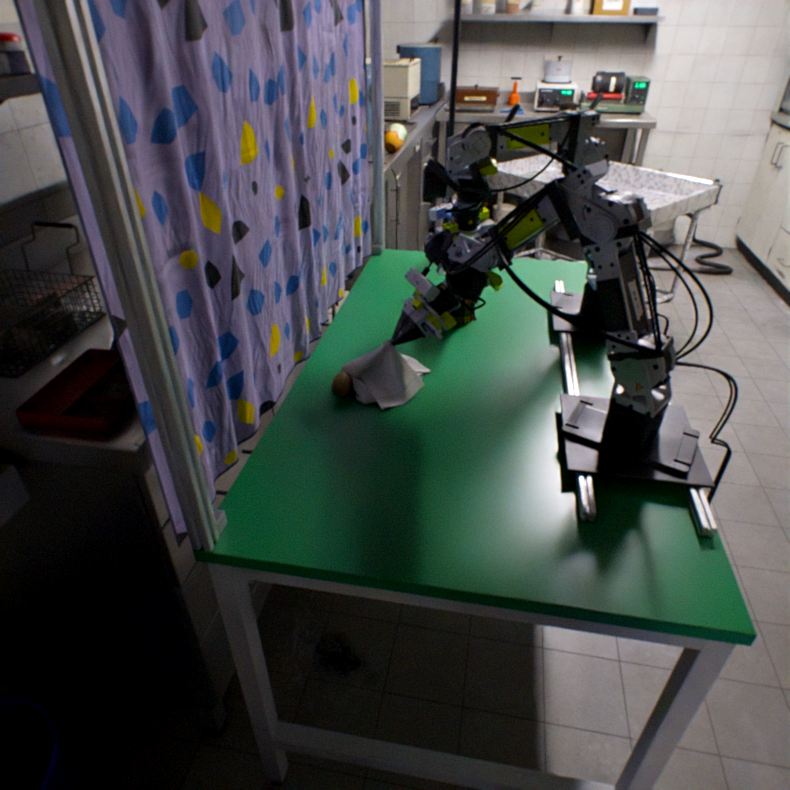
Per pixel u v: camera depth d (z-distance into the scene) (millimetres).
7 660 1316
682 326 3136
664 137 3867
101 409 904
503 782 1087
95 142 513
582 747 1345
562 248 3937
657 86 3714
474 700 1435
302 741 1146
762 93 3632
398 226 2748
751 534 1895
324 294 1387
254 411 1034
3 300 1173
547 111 3588
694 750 1341
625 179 2899
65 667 1281
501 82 3863
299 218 1177
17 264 1303
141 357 643
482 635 1584
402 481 949
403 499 914
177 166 712
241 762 1314
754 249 3753
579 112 1188
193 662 1160
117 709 1412
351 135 1511
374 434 1053
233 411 986
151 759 1318
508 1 3467
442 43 3801
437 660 1523
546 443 1034
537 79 3815
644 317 927
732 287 3581
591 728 1381
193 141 756
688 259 3978
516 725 1386
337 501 910
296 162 1121
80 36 474
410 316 1113
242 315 938
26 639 1239
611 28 3589
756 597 1692
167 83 672
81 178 559
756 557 1816
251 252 956
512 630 1597
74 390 950
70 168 541
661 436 994
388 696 1442
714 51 3559
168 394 667
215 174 803
